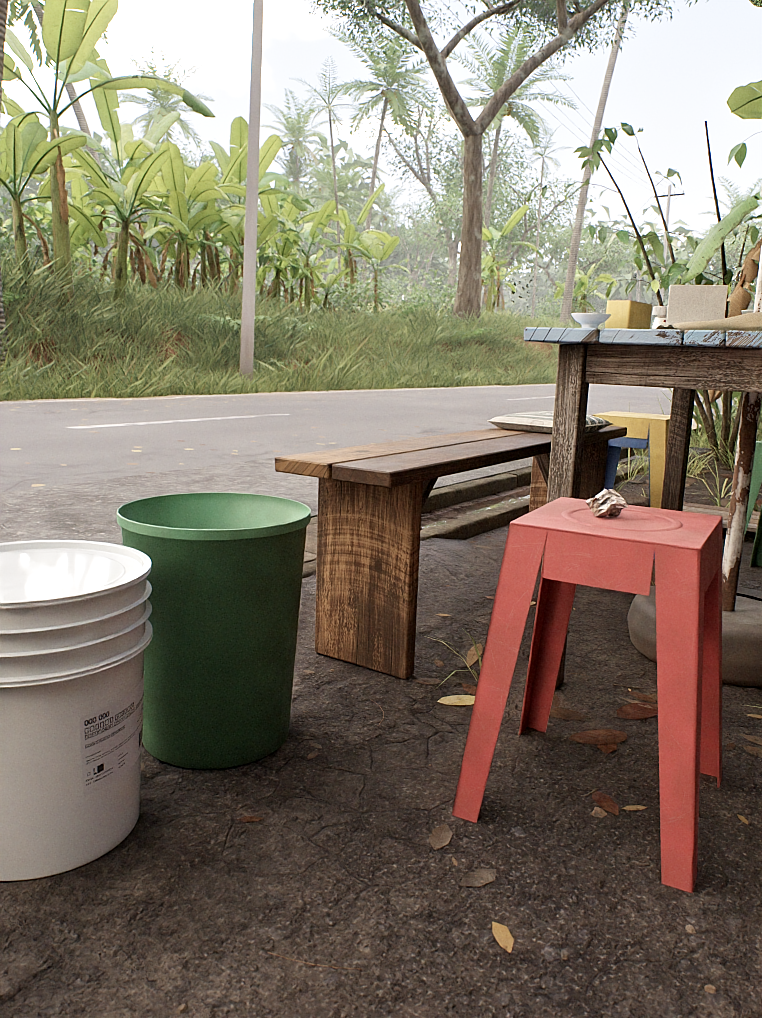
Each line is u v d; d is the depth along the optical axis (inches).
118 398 342.87
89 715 39.20
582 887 40.65
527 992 33.81
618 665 70.34
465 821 46.00
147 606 43.81
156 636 48.82
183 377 403.07
